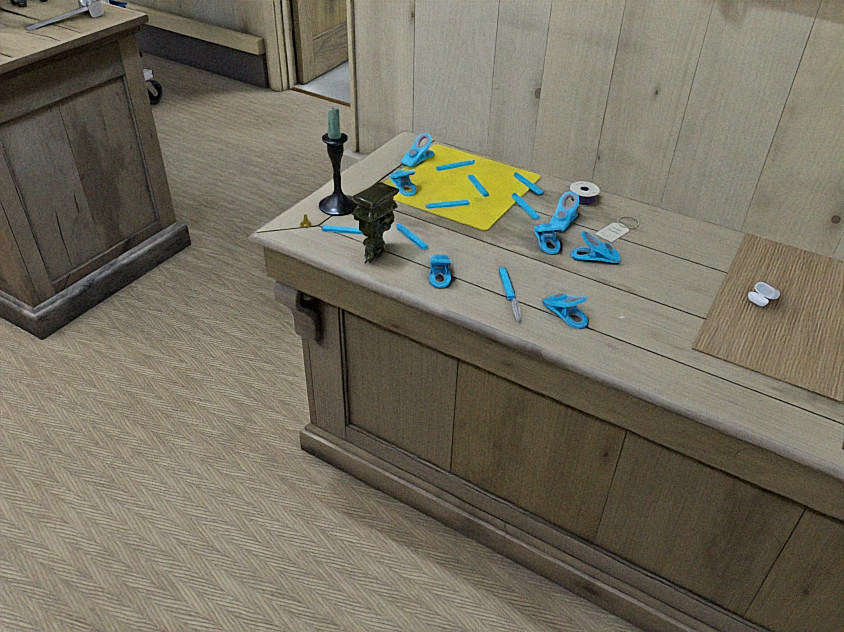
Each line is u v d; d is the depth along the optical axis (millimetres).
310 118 3981
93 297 2705
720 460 1333
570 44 2381
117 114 2562
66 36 2275
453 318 1484
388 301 1575
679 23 2175
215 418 2320
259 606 1845
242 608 1840
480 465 1870
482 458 1850
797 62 2067
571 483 1724
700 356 1403
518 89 2564
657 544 1681
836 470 1206
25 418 2300
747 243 1696
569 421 1616
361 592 1881
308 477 2153
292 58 4210
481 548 1987
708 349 1412
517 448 1758
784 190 2276
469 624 1823
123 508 2056
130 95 2567
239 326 2659
